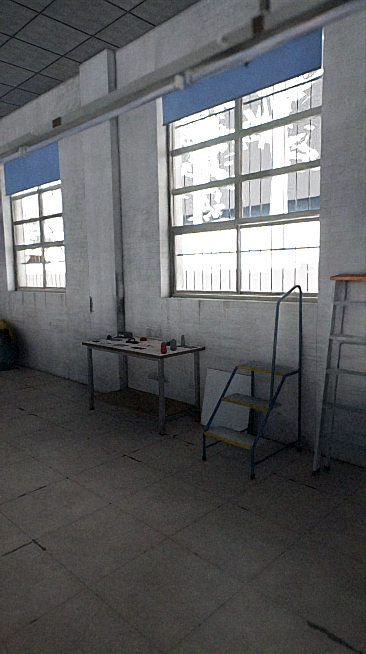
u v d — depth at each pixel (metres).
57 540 2.606
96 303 5.615
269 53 3.770
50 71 5.551
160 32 4.559
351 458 3.536
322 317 3.593
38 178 6.665
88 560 2.420
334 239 3.462
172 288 5.002
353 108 3.273
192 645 1.868
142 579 2.263
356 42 3.220
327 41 3.365
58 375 6.705
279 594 2.145
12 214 7.585
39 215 6.966
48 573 2.326
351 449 3.163
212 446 3.929
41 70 5.522
